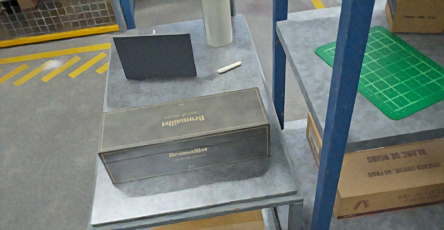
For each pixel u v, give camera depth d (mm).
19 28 2500
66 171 1800
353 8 466
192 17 2667
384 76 750
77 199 1685
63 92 2207
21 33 2696
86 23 2721
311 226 869
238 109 823
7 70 2401
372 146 661
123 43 1015
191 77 1080
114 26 2569
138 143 778
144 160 805
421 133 655
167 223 792
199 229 1168
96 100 2135
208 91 1033
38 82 2290
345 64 525
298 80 789
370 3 465
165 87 1059
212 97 856
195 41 1203
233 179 828
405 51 799
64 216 1630
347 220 956
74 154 1870
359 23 482
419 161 943
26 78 2325
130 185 838
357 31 490
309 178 1051
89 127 1991
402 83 732
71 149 1894
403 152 966
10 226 1616
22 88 2262
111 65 1149
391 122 669
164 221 786
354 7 466
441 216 944
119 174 823
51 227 1597
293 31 886
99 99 2139
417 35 838
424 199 939
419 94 708
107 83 1110
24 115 2095
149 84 1073
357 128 666
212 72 1089
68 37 2612
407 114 676
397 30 843
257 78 1055
